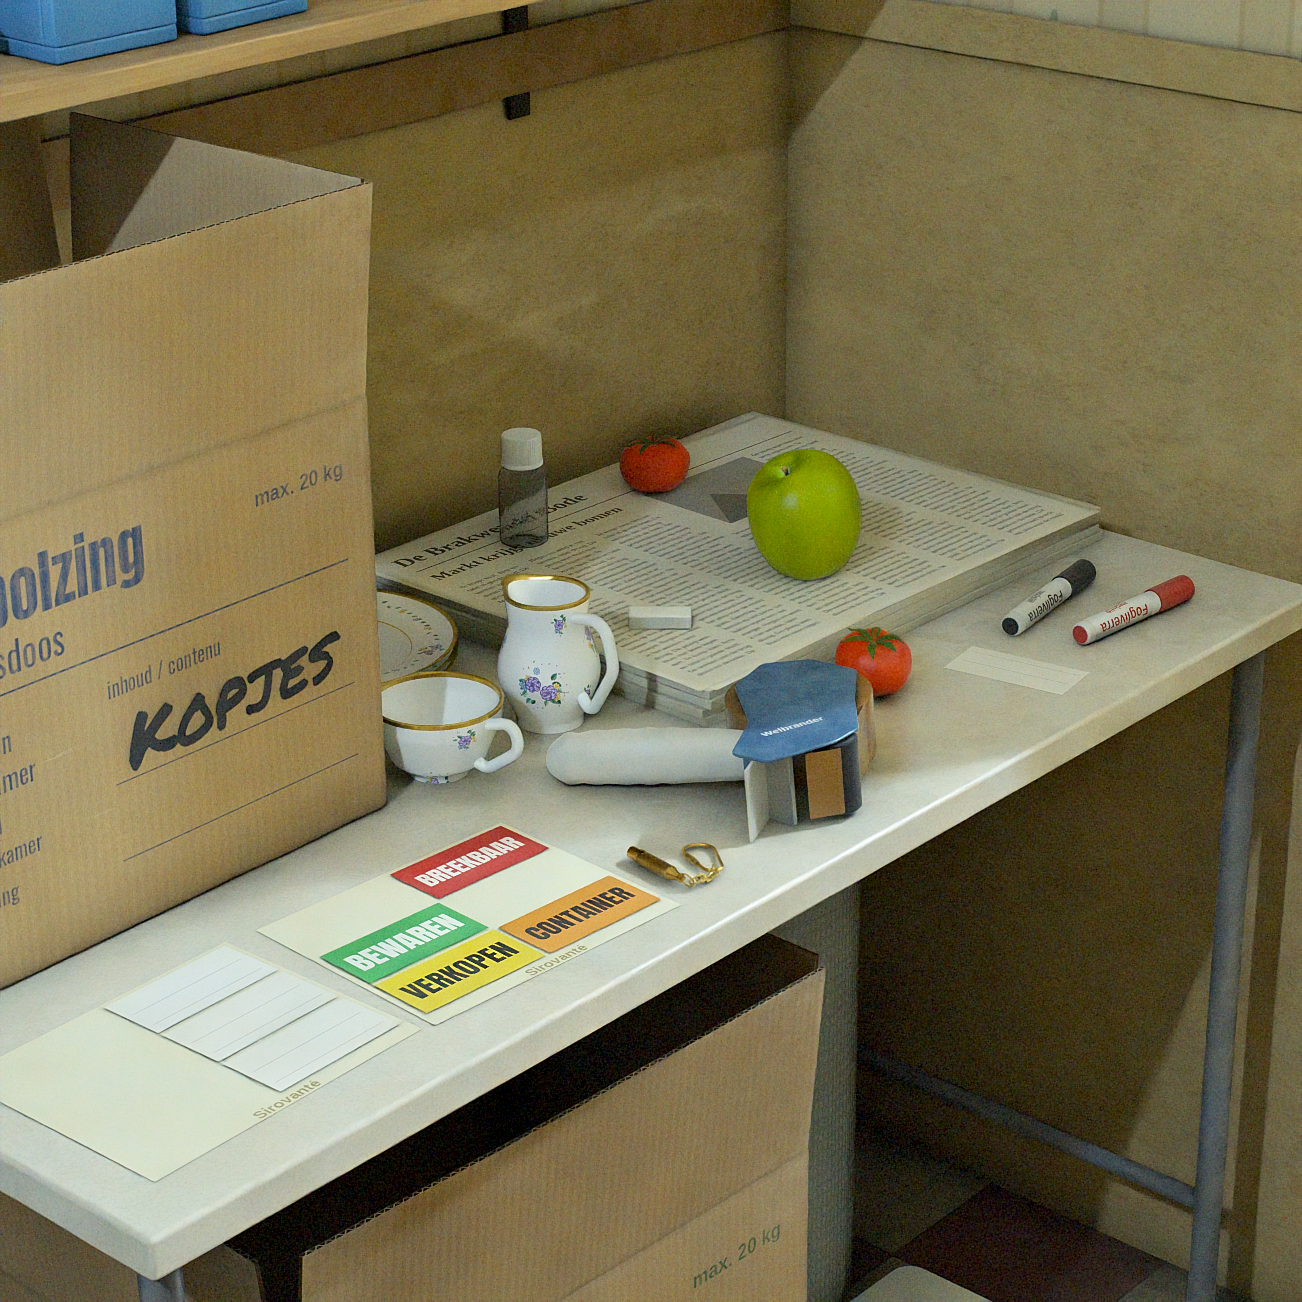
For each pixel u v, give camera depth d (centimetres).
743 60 267.0
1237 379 250.2
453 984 185.1
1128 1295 280.5
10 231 208.7
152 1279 161.8
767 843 202.4
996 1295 280.7
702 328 272.4
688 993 221.8
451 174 243.5
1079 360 260.4
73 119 208.4
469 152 244.4
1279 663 256.1
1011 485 256.6
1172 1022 276.0
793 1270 219.5
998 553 242.4
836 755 203.1
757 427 270.8
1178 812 268.2
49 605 179.9
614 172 258.1
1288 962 265.1
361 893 196.2
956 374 269.8
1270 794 260.9
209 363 183.8
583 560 241.7
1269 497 251.7
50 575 179.3
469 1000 183.5
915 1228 290.7
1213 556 257.3
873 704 211.8
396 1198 234.1
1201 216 247.8
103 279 174.8
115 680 185.5
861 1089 306.0
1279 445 249.5
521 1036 180.0
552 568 240.2
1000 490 255.5
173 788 191.5
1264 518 252.6
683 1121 203.2
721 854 201.0
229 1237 165.3
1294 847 260.9
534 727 218.7
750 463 262.2
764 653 224.4
